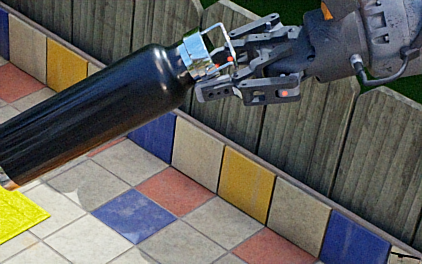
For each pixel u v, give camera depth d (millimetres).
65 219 1566
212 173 1623
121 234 1550
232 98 1558
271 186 1539
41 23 1819
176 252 1529
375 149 1406
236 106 1560
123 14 1652
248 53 1051
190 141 1625
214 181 1628
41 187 1620
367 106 1381
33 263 1484
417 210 1403
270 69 1013
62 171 1658
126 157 1700
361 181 1451
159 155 1699
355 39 989
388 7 973
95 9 1697
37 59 1822
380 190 1433
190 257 1523
